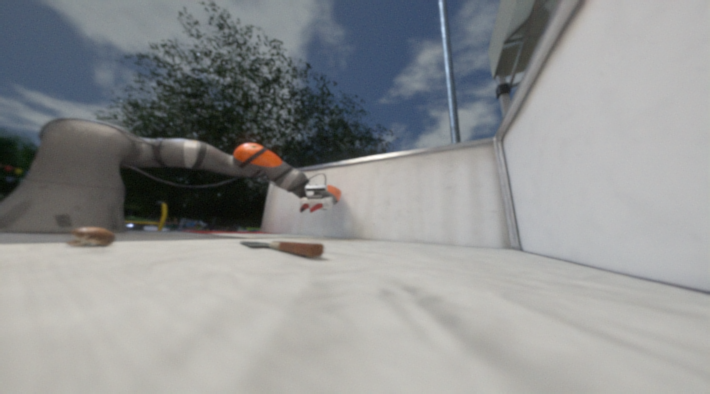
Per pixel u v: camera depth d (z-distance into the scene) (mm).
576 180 316
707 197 163
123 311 82
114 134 537
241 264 190
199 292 108
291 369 53
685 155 176
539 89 417
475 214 690
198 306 90
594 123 274
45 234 409
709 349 73
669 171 189
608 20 244
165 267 164
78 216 476
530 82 437
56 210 453
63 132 472
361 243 576
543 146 418
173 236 516
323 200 713
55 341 60
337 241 619
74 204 477
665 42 185
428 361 59
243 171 791
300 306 95
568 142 330
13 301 87
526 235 542
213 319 78
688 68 169
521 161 541
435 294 124
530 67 399
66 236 387
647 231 212
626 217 235
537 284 163
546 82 387
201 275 144
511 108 528
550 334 79
